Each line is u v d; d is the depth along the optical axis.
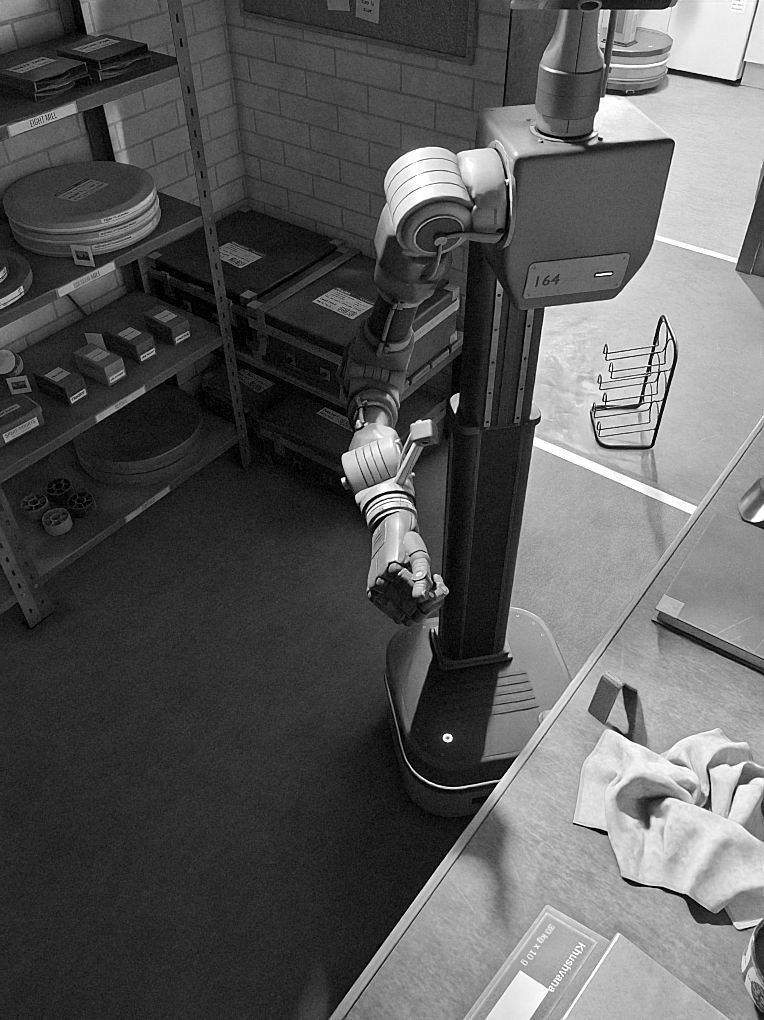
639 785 0.955
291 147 2.635
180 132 2.552
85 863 1.852
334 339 2.254
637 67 5.126
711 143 4.695
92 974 1.691
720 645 1.130
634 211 1.054
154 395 2.688
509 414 1.456
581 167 1.002
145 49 1.943
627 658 1.128
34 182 2.150
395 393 1.261
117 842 1.885
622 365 3.176
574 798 0.987
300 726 2.089
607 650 1.138
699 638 1.145
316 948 1.719
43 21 2.089
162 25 2.355
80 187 2.123
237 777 1.993
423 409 2.718
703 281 3.613
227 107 2.655
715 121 4.930
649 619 1.174
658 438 2.865
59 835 1.899
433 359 2.484
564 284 1.113
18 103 1.777
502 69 2.071
